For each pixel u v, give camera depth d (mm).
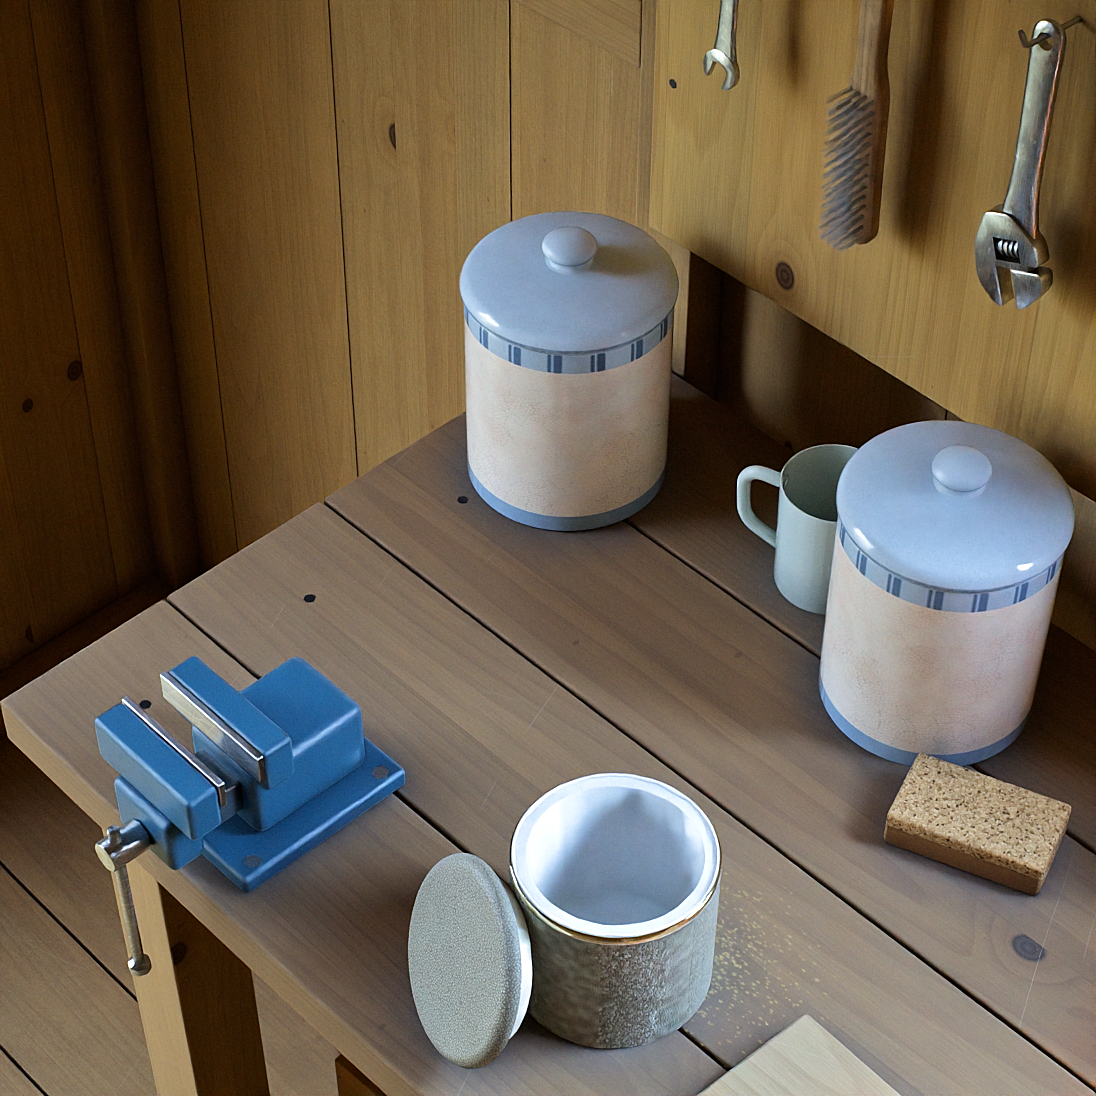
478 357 1756
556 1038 1503
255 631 1753
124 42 2416
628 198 1961
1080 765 1660
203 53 2349
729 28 1623
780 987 1530
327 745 1594
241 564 1802
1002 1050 1493
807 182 1702
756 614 1770
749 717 1694
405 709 1700
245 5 2248
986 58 1513
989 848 1572
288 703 1603
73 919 2656
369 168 2229
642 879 1559
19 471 2693
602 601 1774
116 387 2734
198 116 2417
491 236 1779
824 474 1771
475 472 1844
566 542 1818
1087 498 1731
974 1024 1508
